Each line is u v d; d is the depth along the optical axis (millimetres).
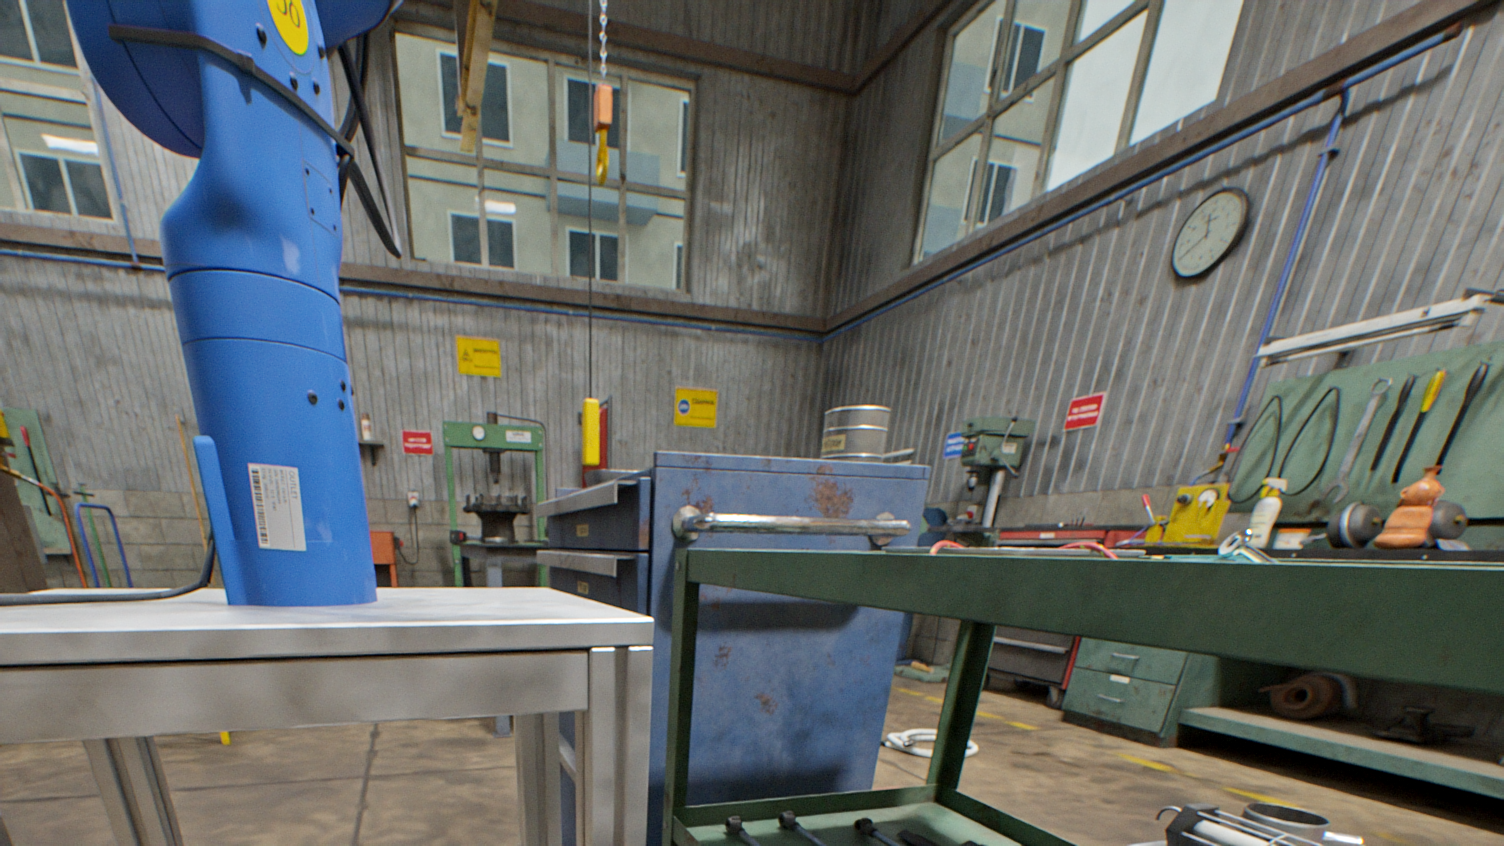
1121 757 3038
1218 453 3391
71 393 5042
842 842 872
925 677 4669
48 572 5429
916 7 4931
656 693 983
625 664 407
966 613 372
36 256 4624
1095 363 3936
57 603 406
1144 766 2914
